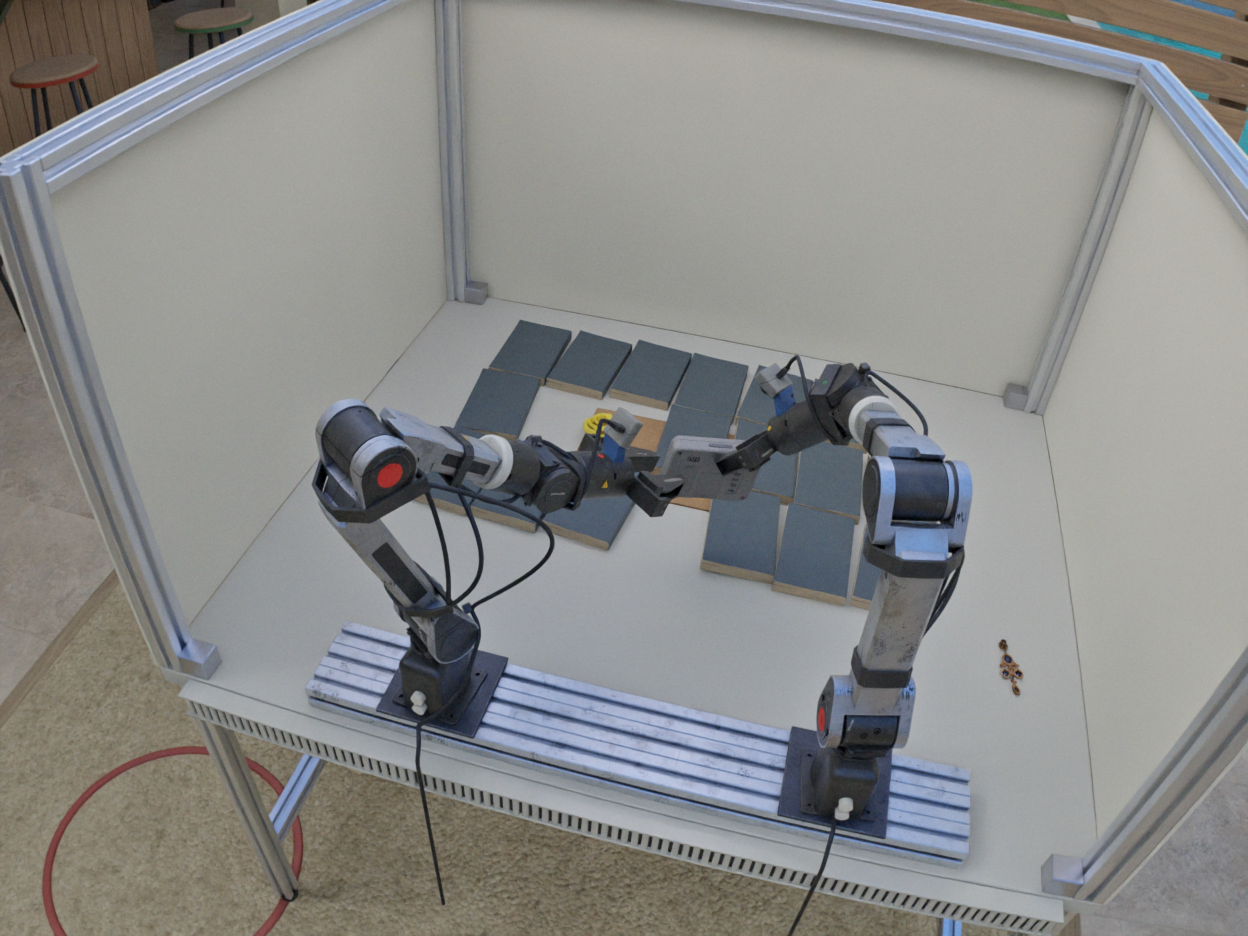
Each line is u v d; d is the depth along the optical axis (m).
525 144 1.758
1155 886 1.765
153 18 6.654
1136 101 1.378
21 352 3.034
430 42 1.611
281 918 1.652
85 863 1.687
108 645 2.111
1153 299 1.276
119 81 4.207
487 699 1.152
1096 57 1.356
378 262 1.622
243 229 1.200
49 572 2.272
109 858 1.702
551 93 1.681
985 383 1.817
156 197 1.013
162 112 0.939
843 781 1.001
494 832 1.830
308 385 1.472
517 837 1.825
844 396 1.072
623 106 1.664
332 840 1.788
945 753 1.175
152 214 1.013
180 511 1.195
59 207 0.867
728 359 1.862
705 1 1.473
